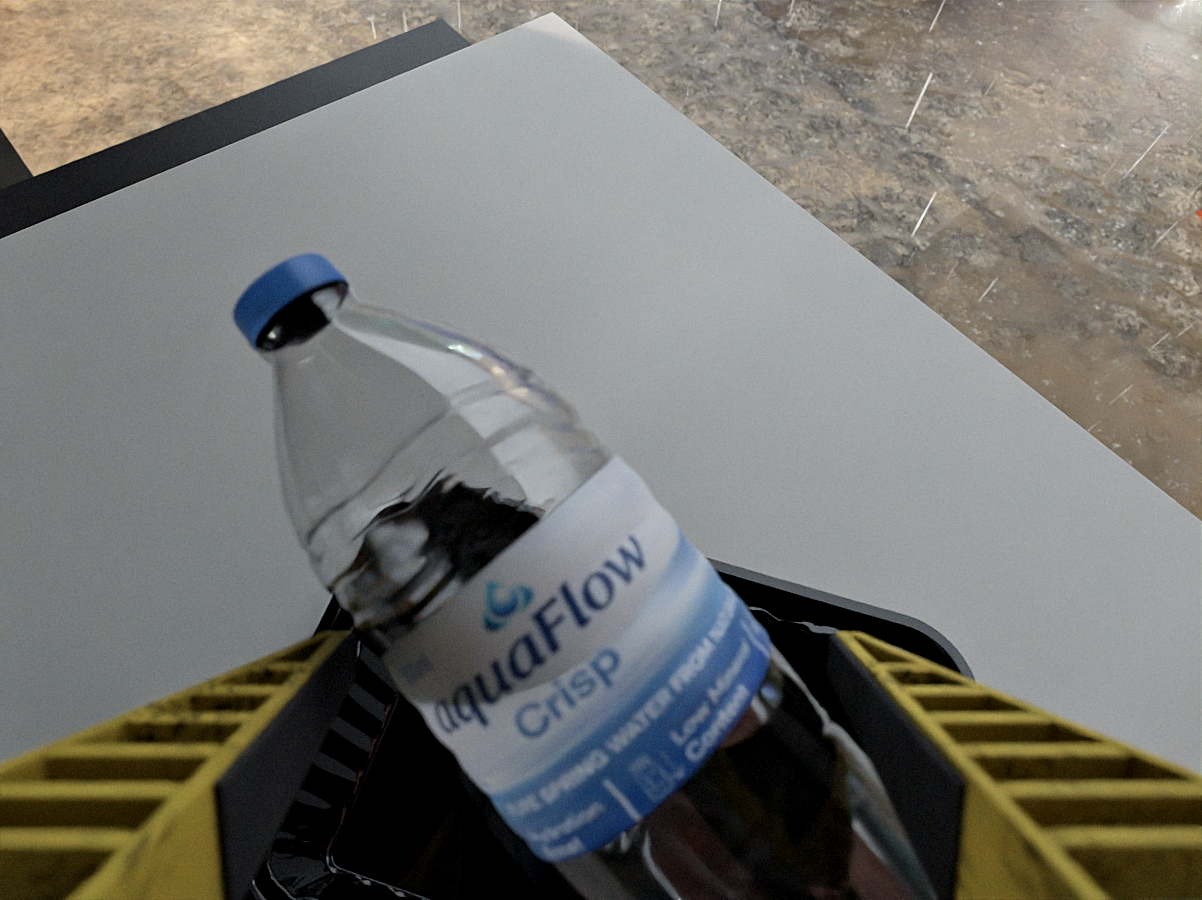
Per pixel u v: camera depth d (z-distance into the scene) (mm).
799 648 228
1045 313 1585
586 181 357
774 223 351
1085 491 291
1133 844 74
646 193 355
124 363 291
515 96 384
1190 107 1973
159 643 240
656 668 106
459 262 327
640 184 358
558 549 106
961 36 2067
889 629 220
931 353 319
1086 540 280
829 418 299
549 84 390
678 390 301
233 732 98
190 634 242
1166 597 271
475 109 377
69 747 91
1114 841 74
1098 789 83
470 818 221
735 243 343
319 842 208
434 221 338
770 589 222
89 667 235
